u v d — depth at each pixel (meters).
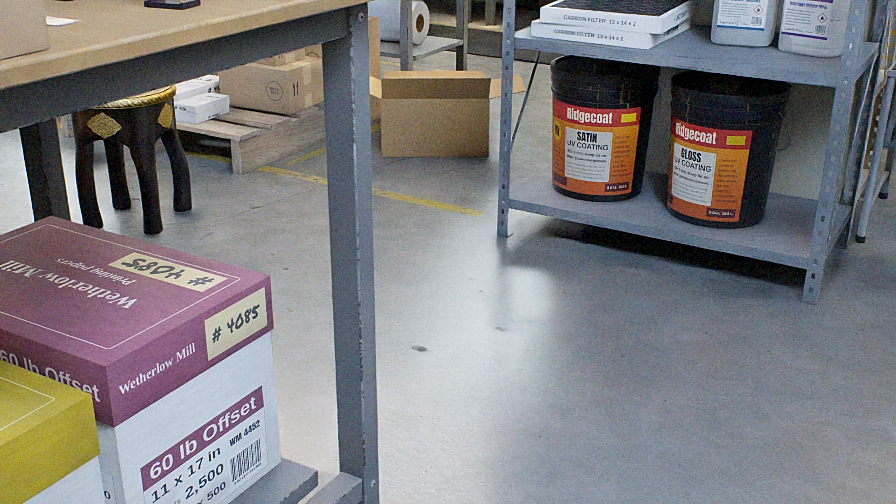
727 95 2.496
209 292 1.353
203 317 1.299
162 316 1.286
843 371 2.199
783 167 2.930
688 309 2.475
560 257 2.767
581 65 2.828
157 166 3.466
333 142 1.346
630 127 2.749
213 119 3.818
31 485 1.131
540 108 4.226
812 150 2.872
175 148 2.980
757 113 2.518
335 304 1.445
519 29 5.865
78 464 1.186
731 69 2.411
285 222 2.990
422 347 2.282
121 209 3.077
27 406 1.156
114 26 0.951
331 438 1.941
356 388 1.482
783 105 2.556
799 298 2.539
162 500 1.306
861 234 2.875
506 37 2.680
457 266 2.704
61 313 1.292
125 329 1.252
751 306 2.494
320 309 2.456
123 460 1.227
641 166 2.846
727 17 2.565
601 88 2.685
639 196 2.877
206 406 1.345
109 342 1.219
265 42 1.138
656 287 2.592
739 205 2.624
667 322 2.409
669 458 1.890
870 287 2.604
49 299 1.330
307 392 2.097
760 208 2.668
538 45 2.644
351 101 1.307
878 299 2.538
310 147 3.686
